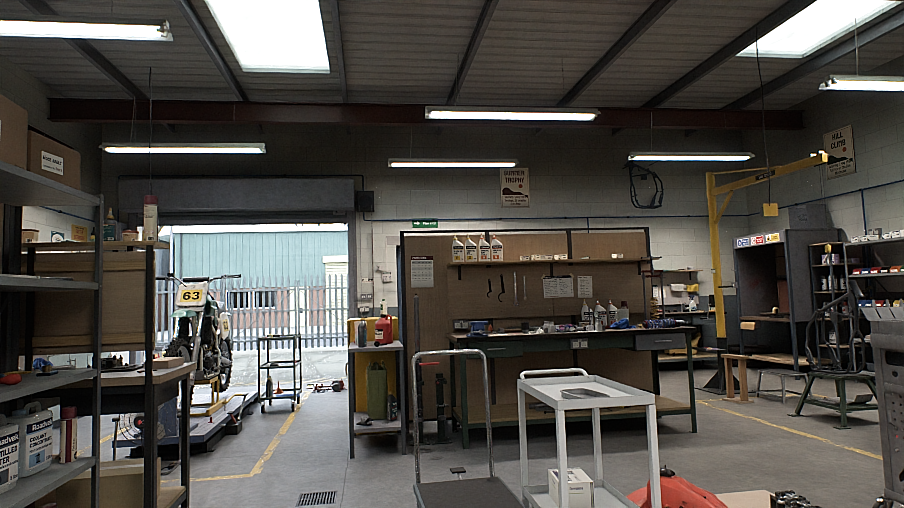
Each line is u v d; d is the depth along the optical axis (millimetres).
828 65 7007
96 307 2656
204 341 5417
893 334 2886
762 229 9228
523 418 2831
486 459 4256
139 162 8260
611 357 5500
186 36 5705
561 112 5738
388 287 8621
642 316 5580
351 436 4417
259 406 6782
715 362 9272
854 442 4386
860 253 7402
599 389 2696
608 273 5526
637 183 9337
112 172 8196
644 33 5974
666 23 5767
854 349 7053
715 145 9595
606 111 7904
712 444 4463
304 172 8585
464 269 5328
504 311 5349
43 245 2669
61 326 2662
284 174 8490
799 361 7559
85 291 2689
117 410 2729
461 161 7724
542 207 9072
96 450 2578
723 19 5721
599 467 2865
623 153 9346
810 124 8186
